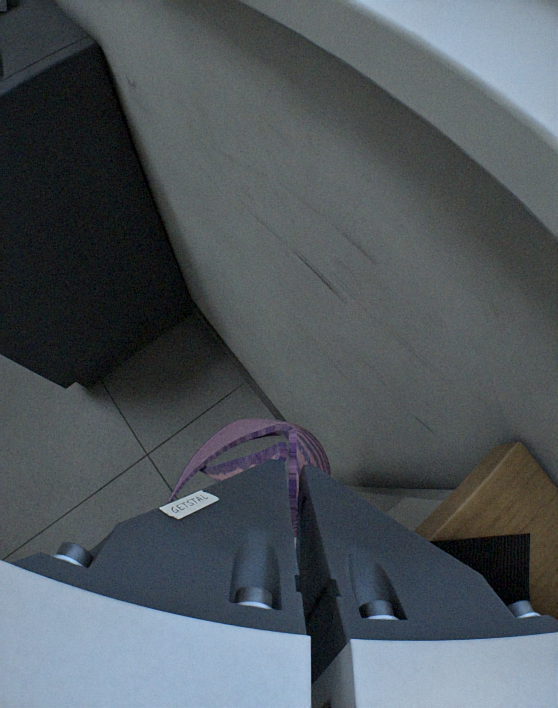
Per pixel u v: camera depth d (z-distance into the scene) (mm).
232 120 269
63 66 391
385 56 101
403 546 71
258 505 79
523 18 101
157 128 428
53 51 391
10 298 623
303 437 156
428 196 164
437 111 100
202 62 247
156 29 267
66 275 688
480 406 226
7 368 1110
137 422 1072
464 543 177
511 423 207
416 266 203
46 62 382
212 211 449
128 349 1093
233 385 1121
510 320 165
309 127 203
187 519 67
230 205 386
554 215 89
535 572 172
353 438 539
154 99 375
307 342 450
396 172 172
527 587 168
